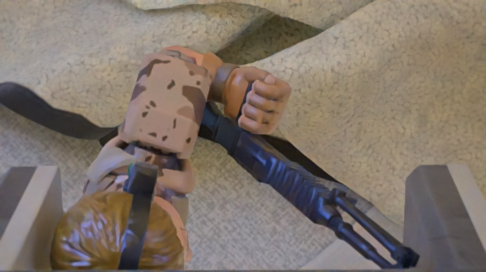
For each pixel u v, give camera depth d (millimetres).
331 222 179
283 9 317
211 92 203
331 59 316
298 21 351
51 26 344
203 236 354
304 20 323
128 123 191
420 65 328
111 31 335
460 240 160
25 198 176
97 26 339
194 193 354
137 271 126
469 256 155
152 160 192
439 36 323
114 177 191
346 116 327
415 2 321
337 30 319
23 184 181
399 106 335
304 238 354
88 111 327
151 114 191
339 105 323
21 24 348
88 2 346
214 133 207
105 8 343
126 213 167
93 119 329
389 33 320
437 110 339
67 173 355
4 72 339
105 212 167
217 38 325
